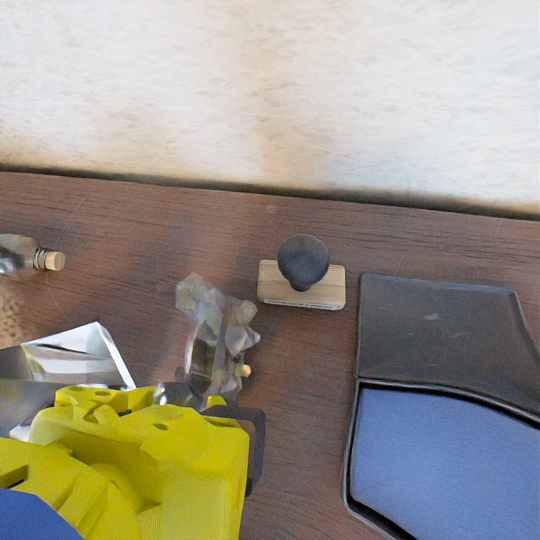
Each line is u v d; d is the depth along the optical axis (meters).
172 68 0.221
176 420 0.102
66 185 0.338
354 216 0.269
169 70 0.223
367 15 0.161
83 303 0.273
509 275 0.224
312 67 0.198
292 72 0.204
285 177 0.301
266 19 0.178
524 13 0.148
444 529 0.165
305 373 0.221
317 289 0.227
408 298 0.229
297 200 0.285
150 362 0.242
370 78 0.195
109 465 0.087
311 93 0.215
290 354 0.229
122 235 0.298
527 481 0.171
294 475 0.191
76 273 0.287
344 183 0.290
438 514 0.167
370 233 0.260
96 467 0.086
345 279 0.247
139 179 0.360
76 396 0.110
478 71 0.169
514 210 0.265
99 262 0.289
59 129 0.309
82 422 0.091
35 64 0.239
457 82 0.179
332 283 0.227
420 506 0.168
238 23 0.183
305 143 0.257
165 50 0.209
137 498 0.083
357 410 0.201
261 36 0.188
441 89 0.187
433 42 0.162
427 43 0.164
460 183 0.254
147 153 0.314
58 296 0.280
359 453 0.180
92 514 0.064
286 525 0.181
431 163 0.244
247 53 0.199
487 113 0.191
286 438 0.204
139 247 0.289
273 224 0.278
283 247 0.196
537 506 0.168
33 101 0.279
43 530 0.060
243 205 0.292
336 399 0.210
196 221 0.292
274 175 0.301
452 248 0.242
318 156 0.267
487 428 0.177
